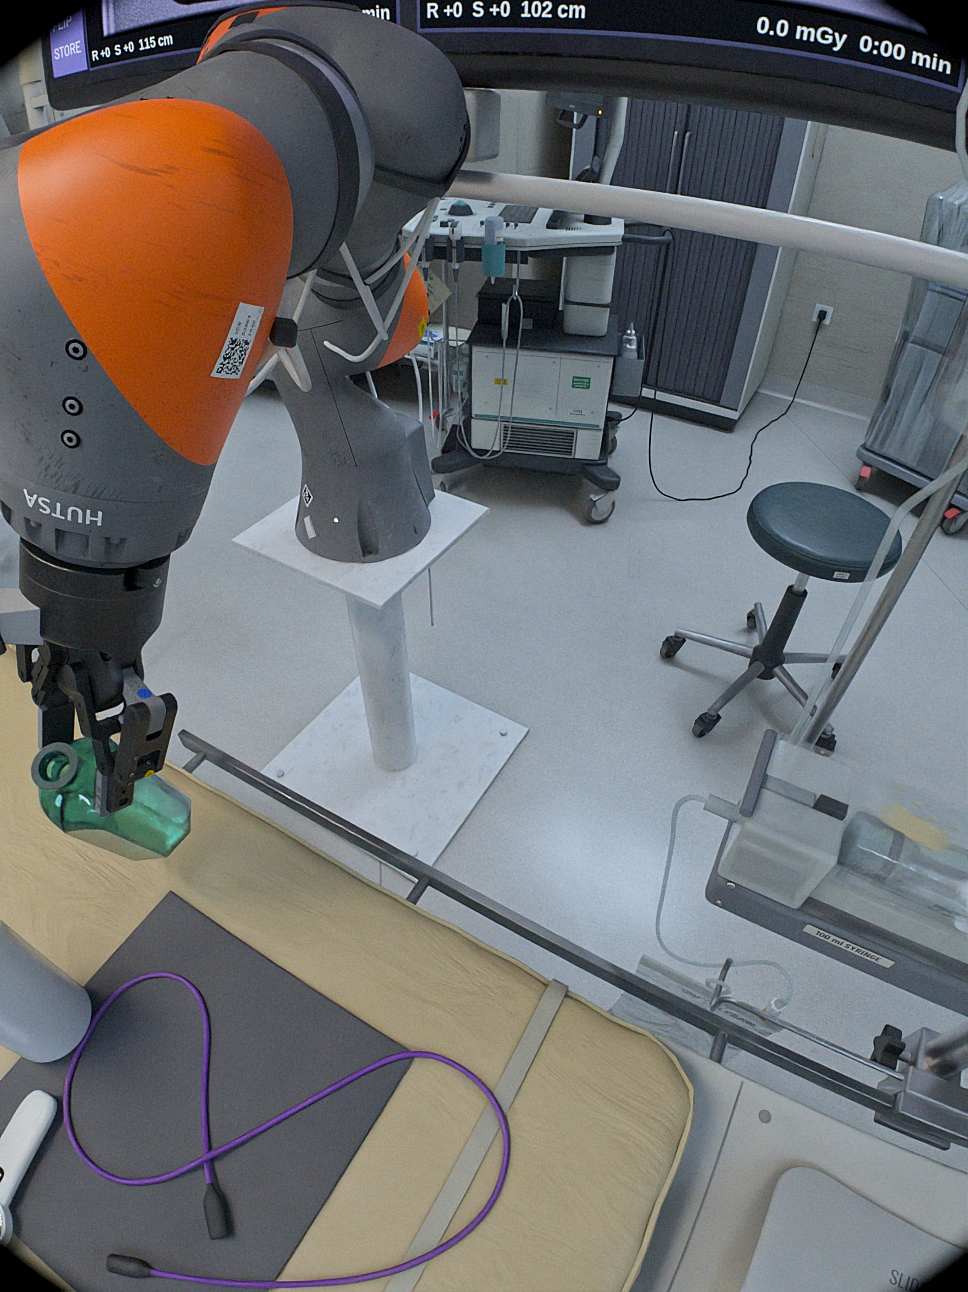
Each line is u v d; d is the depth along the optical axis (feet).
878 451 8.372
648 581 7.265
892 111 1.629
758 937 4.487
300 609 6.823
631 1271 1.205
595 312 6.960
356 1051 1.483
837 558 4.473
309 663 6.277
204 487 1.057
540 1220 1.256
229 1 2.217
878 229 8.718
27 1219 1.160
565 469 7.877
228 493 8.387
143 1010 1.521
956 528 8.086
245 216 0.777
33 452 0.862
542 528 7.950
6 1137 1.242
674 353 9.487
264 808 5.151
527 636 6.602
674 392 9.828
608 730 5.773
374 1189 1.290
